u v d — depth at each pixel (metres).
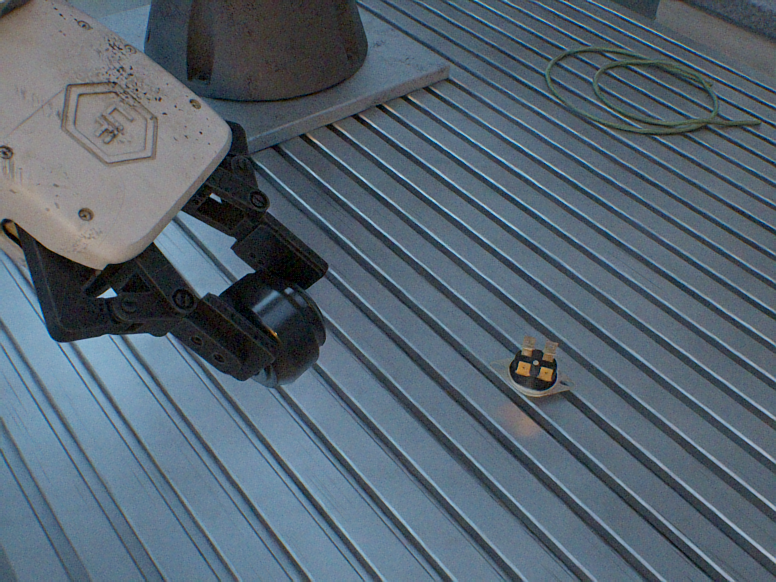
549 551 0.488
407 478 0.506
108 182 0.302
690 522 0.495
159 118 0.331
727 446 0.538
